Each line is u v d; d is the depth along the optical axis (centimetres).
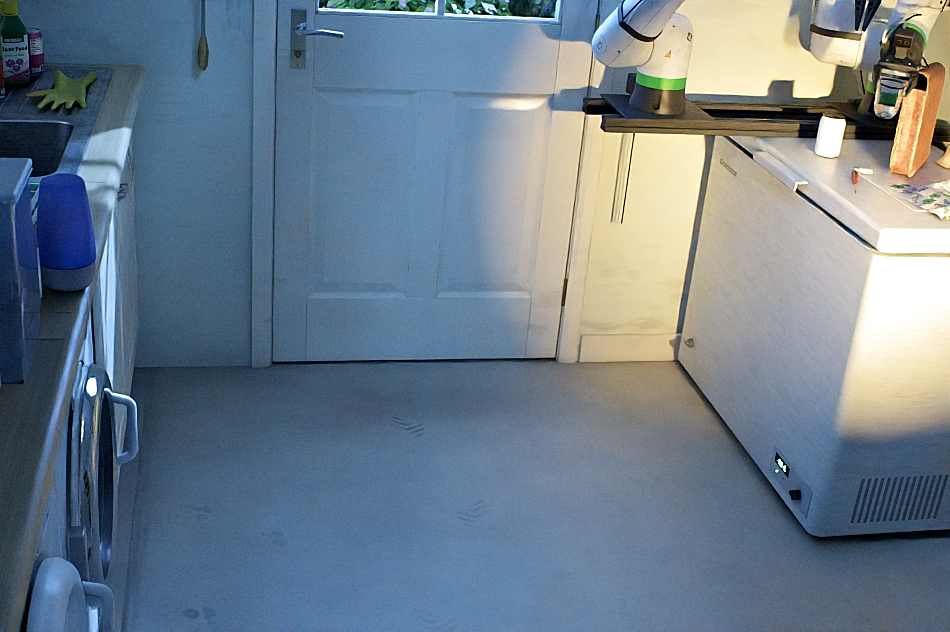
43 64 297.5
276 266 347.6
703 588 276.6
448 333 367.8
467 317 366.7
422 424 335.6
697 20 339.8
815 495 291.3
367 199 344.6
